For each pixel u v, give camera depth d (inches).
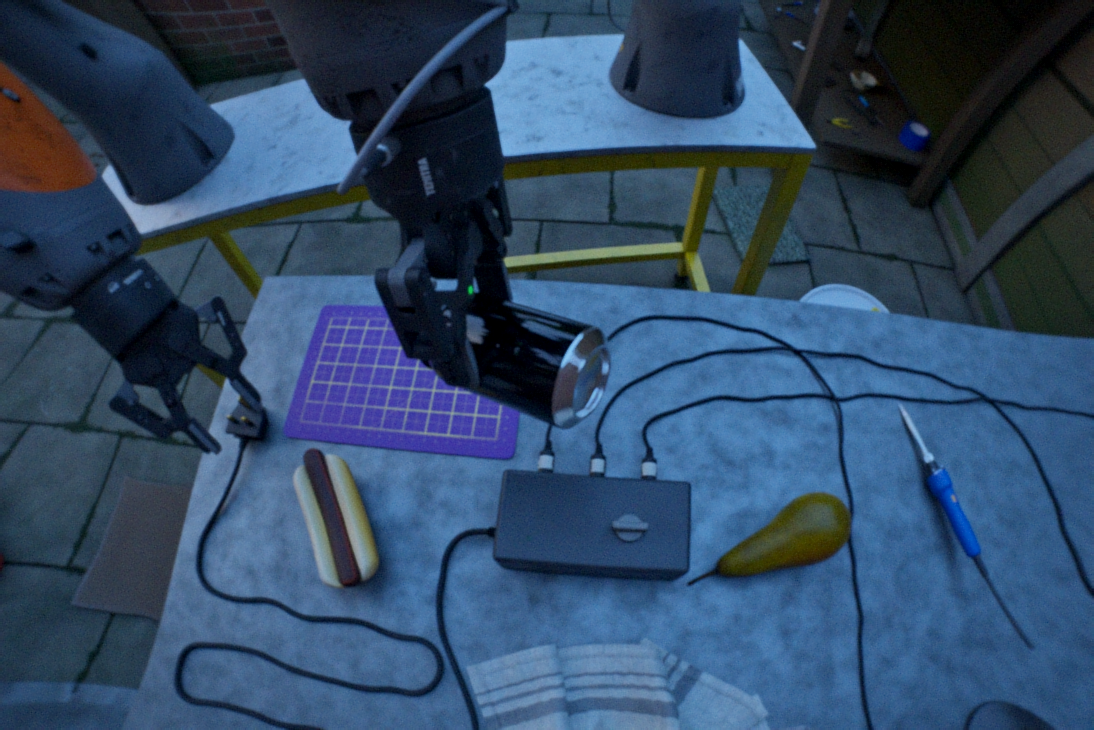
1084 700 16.38
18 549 50.42
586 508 18.41
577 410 13.26
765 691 17.30
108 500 52.96
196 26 84.52
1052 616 17.59
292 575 19.72
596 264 60.26
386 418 22.67
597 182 72.33
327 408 22.95
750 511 20.54
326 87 7.67
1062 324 46.43
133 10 79.57
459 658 18.35
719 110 30.44
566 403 12.24
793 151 30.01
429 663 18.25
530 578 19.69
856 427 21.93
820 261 65.64
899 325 24.28
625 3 101.33
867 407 22.34
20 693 43.90
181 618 18.67
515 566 18.56
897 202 71.38
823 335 24.07
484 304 13.40
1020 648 17.11
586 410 13.47
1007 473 20.46
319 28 6.68
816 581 19.09
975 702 16.35
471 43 7.64
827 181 72.90
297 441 22.38
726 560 18.53
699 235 57.01
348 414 22.80
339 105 7.95
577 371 12.08
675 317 24.47
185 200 29.67
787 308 24.78
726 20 25.64
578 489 18.72
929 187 66.70
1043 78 50.20
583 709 17.28
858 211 70.08
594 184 72.16
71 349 63.65
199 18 83.14
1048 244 48.33
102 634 45.96
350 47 6.91
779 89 84.61
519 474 19.02
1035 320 49.92
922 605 18.18
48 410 58.98
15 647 45.80
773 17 86.14
